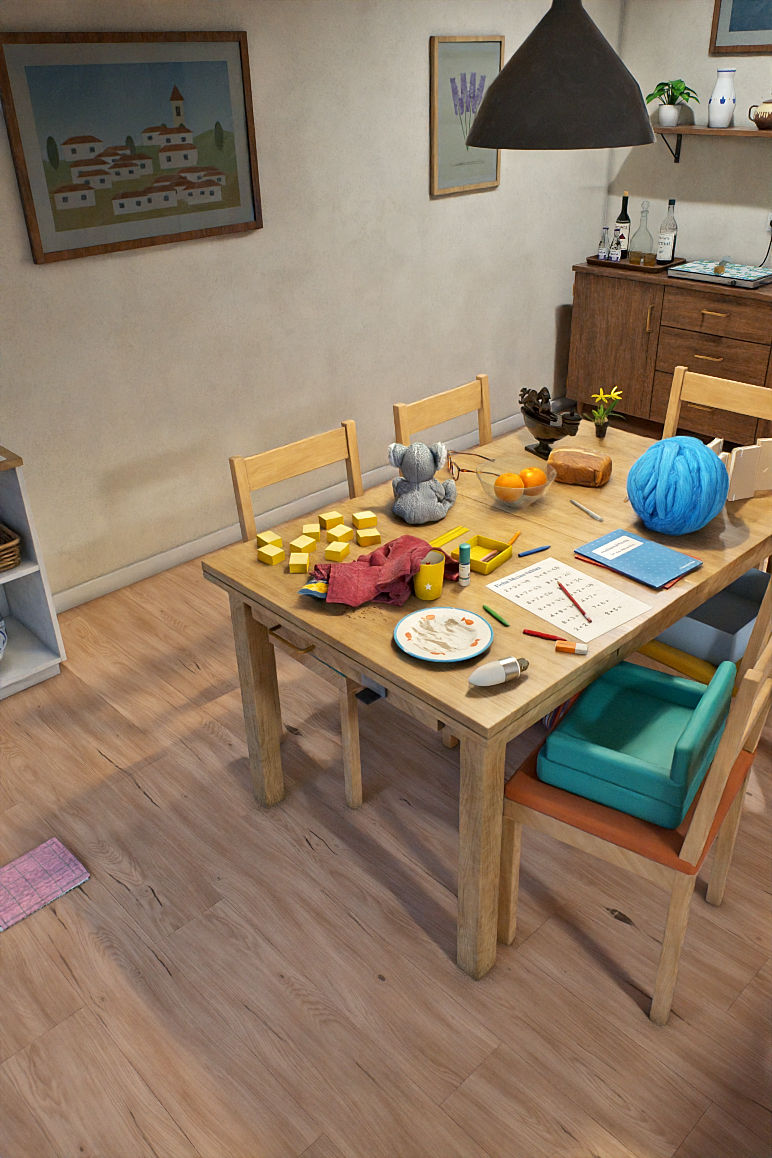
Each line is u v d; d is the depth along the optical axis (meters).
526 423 2.702
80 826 2.480
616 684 2.037
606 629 1.883
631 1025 1.934
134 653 3.202
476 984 2.028
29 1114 1.801
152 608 3.464
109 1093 1.834
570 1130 1.748
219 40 3.111
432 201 4.060
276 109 3.377
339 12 3.421
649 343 4.530
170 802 2.552
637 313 4.516
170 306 3.351
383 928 2.165
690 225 4.636
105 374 3.266
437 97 3.848
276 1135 1.754
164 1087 1.842
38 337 3.055
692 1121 1.757
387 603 1.997
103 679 3.071
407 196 3.951
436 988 2.022
